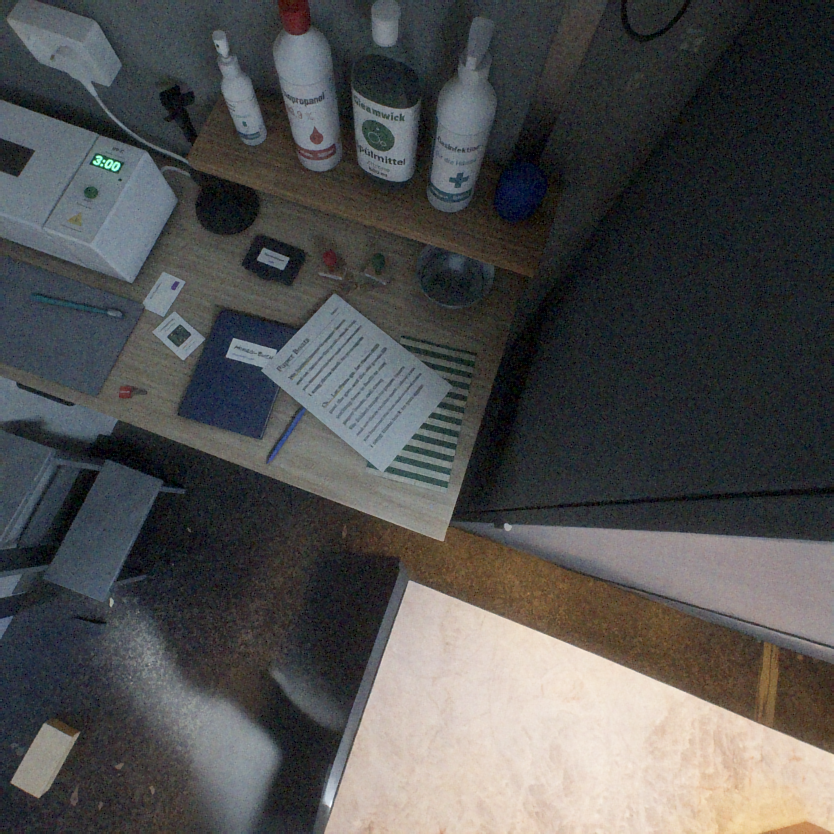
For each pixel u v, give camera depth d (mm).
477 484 949
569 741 839
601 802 818
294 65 495
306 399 781
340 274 839
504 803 815
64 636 1519
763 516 205
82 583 1325
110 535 1359
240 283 850
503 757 832
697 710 855
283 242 873
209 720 1460
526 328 1018
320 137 582
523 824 808
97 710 1466
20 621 1529
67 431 1479
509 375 1027
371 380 795
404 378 799
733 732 847
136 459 1666
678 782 827
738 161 338
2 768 1428
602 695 858
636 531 303
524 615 1546
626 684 863
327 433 781
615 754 835
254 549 1591
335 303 826
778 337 232
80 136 772
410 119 515
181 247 868
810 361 208
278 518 1618
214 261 861
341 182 636
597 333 513
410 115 510
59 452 1357
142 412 787
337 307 824
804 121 279
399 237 877
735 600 500
